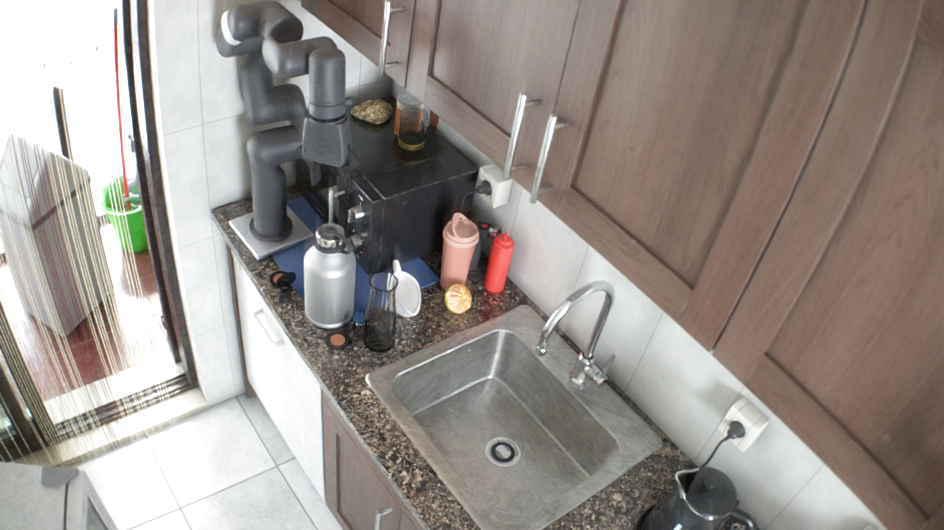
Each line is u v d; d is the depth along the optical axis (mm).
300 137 1765
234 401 2589
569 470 1723
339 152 1425
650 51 928
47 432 2234
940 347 682
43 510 1252
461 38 1261
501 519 1595
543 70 1105
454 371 1798
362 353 1687
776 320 889
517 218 1847
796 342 880
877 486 800
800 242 821
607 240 1118
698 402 1513
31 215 2208
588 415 1660
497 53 1194
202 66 1690
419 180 1786
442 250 2008
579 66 1038
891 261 721
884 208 709
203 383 2449
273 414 2365
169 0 1504
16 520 1203
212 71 1719
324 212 1965
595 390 1703
